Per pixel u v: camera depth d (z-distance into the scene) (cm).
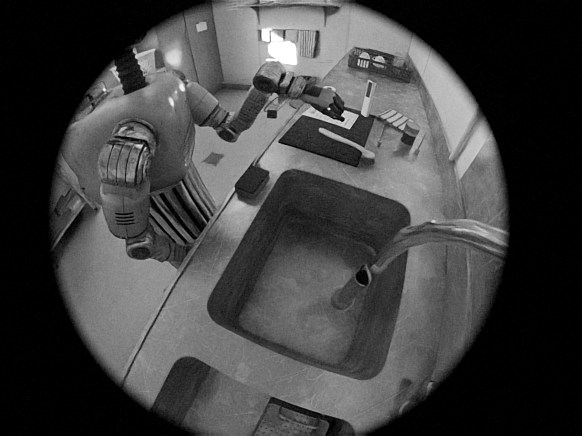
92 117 33.1
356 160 67.0
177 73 55.4
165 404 34.2
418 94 109.0
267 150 71.1
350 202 66.9
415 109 94.1
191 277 46.9
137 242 49.3
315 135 75.1
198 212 73.3
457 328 31.0
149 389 31.5
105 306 123.1
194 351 37.4
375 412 28.7
